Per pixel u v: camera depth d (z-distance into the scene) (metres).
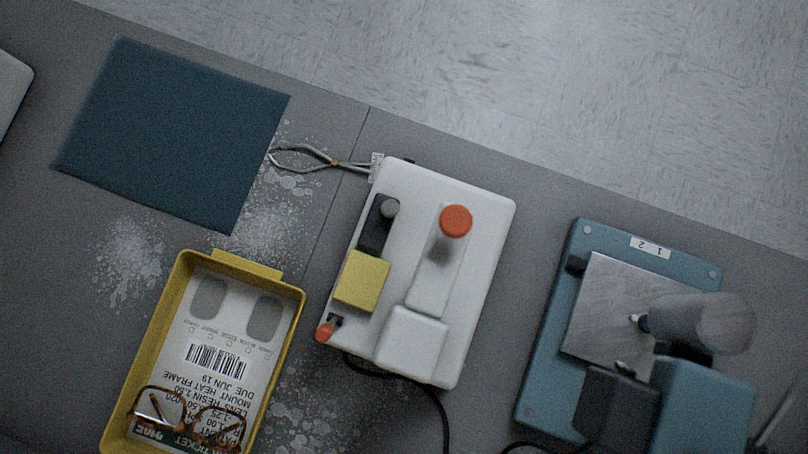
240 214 0.896
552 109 1.861
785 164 1.829
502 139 1.843
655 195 1.811
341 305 0.789
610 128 1.850
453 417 0.843
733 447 0.545
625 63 1.889
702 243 0.888
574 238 0.860
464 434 0.839
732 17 1.918
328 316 0.775
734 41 1.902
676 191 1.813
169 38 0.948
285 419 0.842
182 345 0.856
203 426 0.836
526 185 0.904
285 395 0.848
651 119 1.855
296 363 0.856
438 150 0.914
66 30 0.951
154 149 0.913
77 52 0.944
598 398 0.593
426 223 0.809
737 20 1.916
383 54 1.894
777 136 1.845
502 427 0.840
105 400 0.847
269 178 0.906
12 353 0.859
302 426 0.841
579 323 0.823
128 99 0.928
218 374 0.849
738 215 1.799
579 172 1.824
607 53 1.895
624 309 0.826
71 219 0.895
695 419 0.550
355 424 0.841
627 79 1.879
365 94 1.870
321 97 0.930
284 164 0.910
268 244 0.888
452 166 0.910
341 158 0.912
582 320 0.824
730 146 1.839
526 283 0.877
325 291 0.875
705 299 0.583
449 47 1.899
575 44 1.901
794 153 1.835
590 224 0.863
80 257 0.884
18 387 0.850
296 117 0.924
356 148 0.915
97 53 0.943
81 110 0.924
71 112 0.926
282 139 0.918
